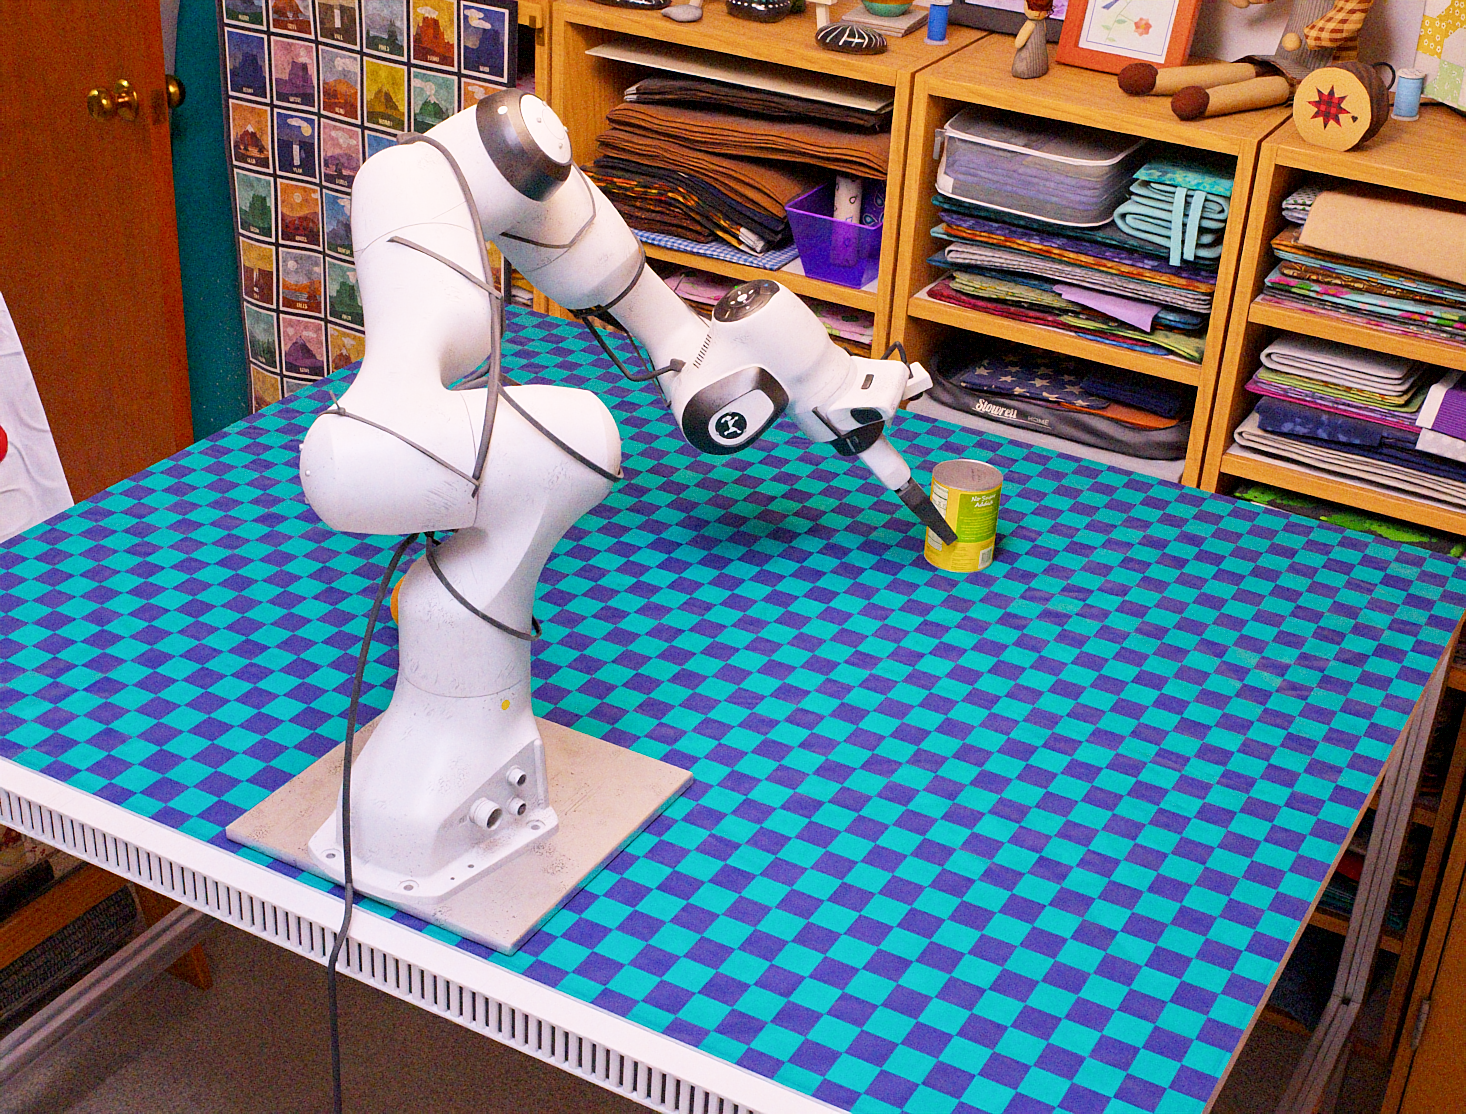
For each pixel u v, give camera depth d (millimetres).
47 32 3412
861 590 2257
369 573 2232
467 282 1721
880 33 2773
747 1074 1594
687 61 2842
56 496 2621
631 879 1793
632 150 2867
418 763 1744
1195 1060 1630
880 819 1889
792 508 2418
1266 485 2667
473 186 1838
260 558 2248
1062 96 2560
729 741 1987
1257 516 2464
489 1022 1673
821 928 1748
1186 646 2189
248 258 3245
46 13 3395
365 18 2963
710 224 2870
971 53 2713
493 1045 2815
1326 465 2570
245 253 3246
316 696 2017
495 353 1692
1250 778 1979
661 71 2929
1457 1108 2522
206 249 3628
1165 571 2332
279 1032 2814
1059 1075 1607
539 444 1663
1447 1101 2526
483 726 1757
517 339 2809
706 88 2808
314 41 3031
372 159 1781
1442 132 2512
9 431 2598
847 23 2688
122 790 1866
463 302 1708
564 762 1919
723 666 2105
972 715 2050
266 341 3288
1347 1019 2618
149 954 2604
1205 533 2418
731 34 2732
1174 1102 1588
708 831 1859
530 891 1750
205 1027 2815
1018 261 2669
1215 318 2554
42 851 2709
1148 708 2078
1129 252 2609
